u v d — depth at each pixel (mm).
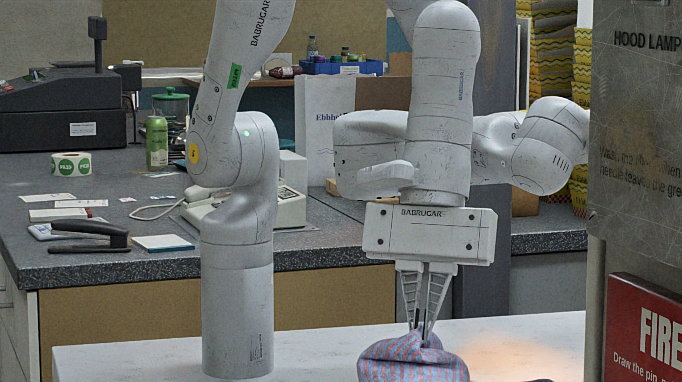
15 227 2745
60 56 5663
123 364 1811
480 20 2563
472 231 1431
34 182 3289
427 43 1452
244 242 1721
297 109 3302
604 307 726
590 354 735
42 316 2417
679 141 607
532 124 1454
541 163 1431
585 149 1482
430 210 1448
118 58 7473
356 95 3090
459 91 1452
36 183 3274
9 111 3747
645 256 685
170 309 2490
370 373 1419
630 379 680
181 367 1799
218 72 1657
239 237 1718
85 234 2511
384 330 1978
